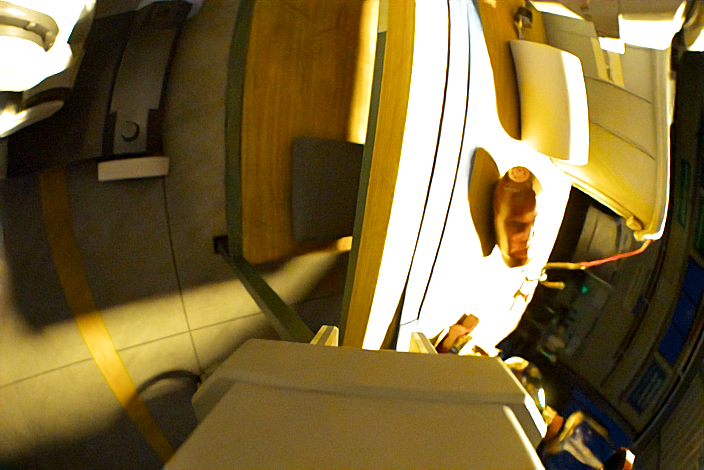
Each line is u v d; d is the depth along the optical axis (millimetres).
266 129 564
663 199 85
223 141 684
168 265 806
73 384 767
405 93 120
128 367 897
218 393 75
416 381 67
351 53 519
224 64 526
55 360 679
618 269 2208
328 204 726
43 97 139
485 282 329
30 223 435
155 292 826
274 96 518
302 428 54
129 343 854
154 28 245
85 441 905
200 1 261
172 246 781
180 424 1216
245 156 579
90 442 927
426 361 77
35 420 680
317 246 861
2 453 527
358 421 57
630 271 2037
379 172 161
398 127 135
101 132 371
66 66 97
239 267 672
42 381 663
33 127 218
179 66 461
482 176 199
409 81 114
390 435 52
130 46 251
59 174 434
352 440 51
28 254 472
